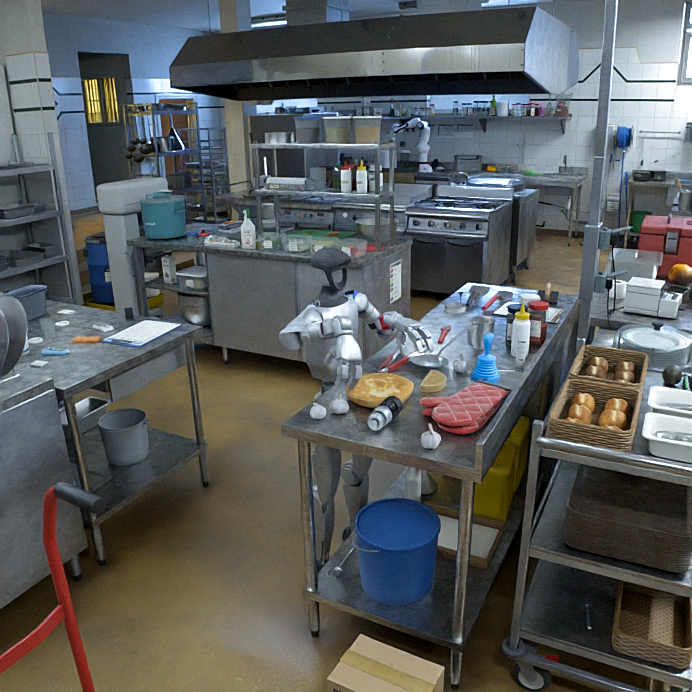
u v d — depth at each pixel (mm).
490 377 2225
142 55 9569
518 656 1929
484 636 2261
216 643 2255
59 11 7969
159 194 4705
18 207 5163
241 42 6323
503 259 6380
